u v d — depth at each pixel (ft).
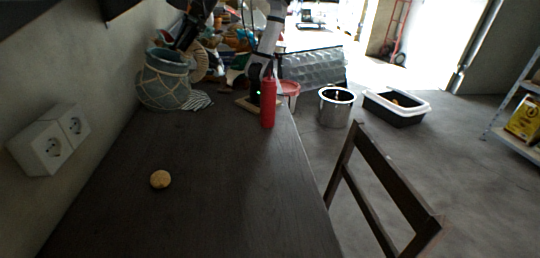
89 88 2.176
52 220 1.697
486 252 4.231
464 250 4.253
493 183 5.639
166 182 1.977
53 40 1.768
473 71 9.203
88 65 2.173
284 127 2.850
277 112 3.138
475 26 8.502
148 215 1.808
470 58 8.988
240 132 2.743
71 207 1.848
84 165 2.068
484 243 4.372
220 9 6.271
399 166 6.059
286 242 1.659
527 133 6.185
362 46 13.946
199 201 1.930
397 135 7.201
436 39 10.204
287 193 2.021
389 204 5.064
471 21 8.634
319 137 7.018
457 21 9.188
